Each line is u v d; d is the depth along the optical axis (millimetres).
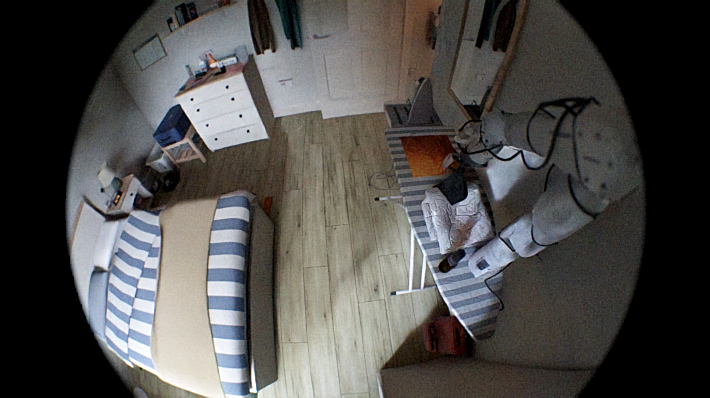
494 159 830
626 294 211
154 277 1039
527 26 404
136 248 1099
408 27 1599
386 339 1355
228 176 2098
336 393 1171
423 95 907
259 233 1473
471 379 682
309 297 1516
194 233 1189
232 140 2194
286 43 1742
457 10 737
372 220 1800
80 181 930
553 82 410
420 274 1570
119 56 1018
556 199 246
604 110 92
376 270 1601
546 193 274
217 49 1588
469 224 767
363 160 2110
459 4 698
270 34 1527
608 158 96
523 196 676
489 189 903
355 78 2033
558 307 481
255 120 2031
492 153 424
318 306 1483
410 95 2474
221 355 849
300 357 1301
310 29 1501
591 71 251
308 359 1295
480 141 460
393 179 1982
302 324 1419
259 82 1977
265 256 1521
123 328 793
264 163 2152
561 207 237
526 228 433
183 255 1115
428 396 633
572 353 360
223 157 2245
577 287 409
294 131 2367
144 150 1995
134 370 1015
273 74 2026
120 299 892
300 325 1416
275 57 1854
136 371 1017
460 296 667
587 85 286
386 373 1128
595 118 101
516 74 561
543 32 353
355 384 1203
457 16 761
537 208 306
